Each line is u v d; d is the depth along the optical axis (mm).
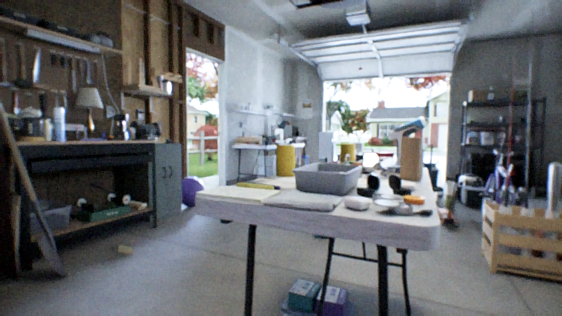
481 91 5385
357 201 650
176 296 1776
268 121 6657
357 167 938
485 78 5653
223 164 5249
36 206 1950
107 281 1942
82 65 2935
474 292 1842
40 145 2112
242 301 1734
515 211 2303
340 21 4857
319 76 7021
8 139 1923
